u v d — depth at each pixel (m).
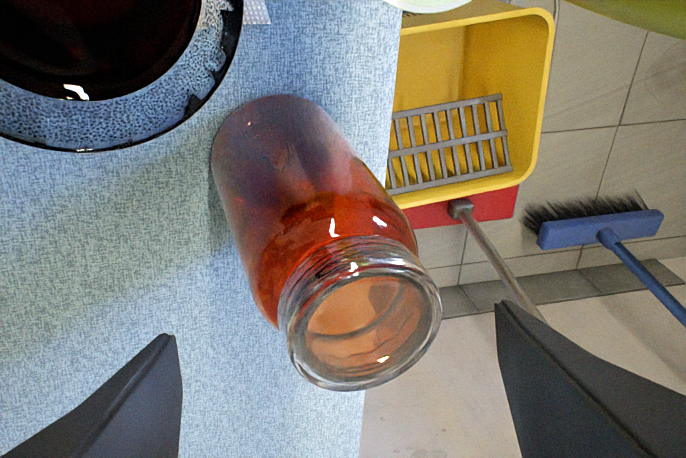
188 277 0.275
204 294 0.282
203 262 0.274
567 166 1.466
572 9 1.277
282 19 0.234
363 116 0.261
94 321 0.273
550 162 1.447
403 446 1.159
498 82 1.147
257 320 0.297
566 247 1.590
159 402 0.112
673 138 1.511
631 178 1.537
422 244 1.459
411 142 1.083
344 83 0.252
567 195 1.509
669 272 1.643
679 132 1.507
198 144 0.247
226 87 0.240
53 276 0.258
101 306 0.270
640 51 1.370
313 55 0.243
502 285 1.557
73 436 0.089
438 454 1.150
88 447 0.087
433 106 1.086
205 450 0.327
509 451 1.165
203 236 0.268
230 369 0.307
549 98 1.362
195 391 0.307
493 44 1.136
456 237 1.477
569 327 1.456
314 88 0.250
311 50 0.242
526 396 0.110
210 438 0.325
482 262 1.538
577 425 0.090
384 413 1.218
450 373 1.314
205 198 0.259
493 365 1.341
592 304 1.530
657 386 0.087
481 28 1.160
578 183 1.500
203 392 0.309
